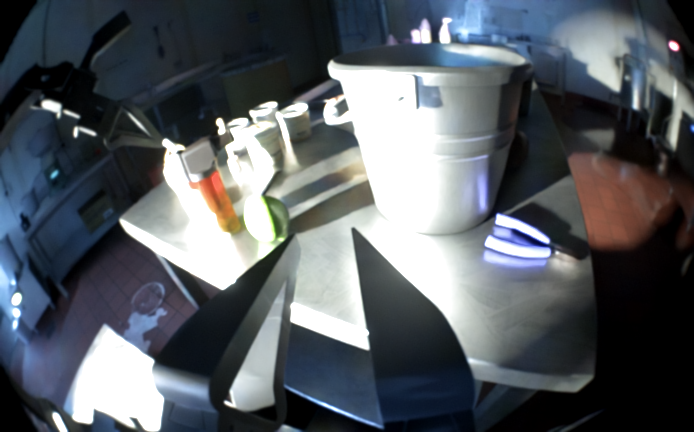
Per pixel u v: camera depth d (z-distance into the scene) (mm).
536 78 3202
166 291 1479
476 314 248
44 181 1462
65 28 1084
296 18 4093
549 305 234
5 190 933
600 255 1206
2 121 80
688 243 945
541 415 710
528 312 235
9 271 867
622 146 2107
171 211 476
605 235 1302
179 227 430
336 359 889
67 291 1521
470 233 333
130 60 2039
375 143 292
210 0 2618
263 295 87
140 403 313
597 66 2746
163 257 554
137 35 1985
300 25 4229
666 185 1488
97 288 1537
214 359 60
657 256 1032
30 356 859
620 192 1565
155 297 1445
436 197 298
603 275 1104
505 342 218
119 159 2264
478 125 238
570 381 175
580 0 2223
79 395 284
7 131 99
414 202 313
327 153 552
